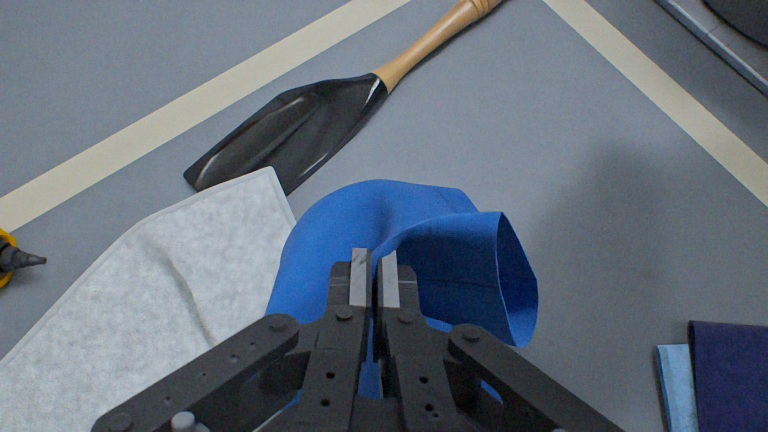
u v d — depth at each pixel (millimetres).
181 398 138
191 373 146
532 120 459
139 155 438
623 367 388
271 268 405
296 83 466
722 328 364
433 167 441
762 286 412
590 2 506
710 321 401
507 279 292
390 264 201
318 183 433
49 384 372
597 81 475
